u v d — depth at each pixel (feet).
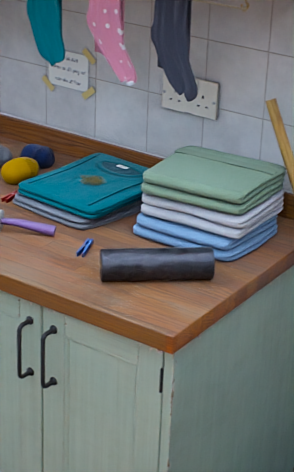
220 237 7.620
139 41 8.609
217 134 8.489
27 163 8.736
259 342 7.893
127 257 7.221
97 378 7.334
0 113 9.655
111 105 8.966
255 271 7.537
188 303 7.095
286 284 8.014
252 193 7.586
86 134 9.211
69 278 7.346
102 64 8.881
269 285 7.773
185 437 7.312
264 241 7.919
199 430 7.460
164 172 7.721
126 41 8.677
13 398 7.869
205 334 7.151
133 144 8.971
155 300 7.115
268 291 7.786
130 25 8.607
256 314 7.722
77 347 7.343
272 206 7.843
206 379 7.340
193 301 7.121
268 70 8.061
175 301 7.112
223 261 7.636
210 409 7.515
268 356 8.093
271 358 8.149
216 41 8.224
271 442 8.590
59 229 8.029
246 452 8.232
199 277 7.315
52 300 7.187
